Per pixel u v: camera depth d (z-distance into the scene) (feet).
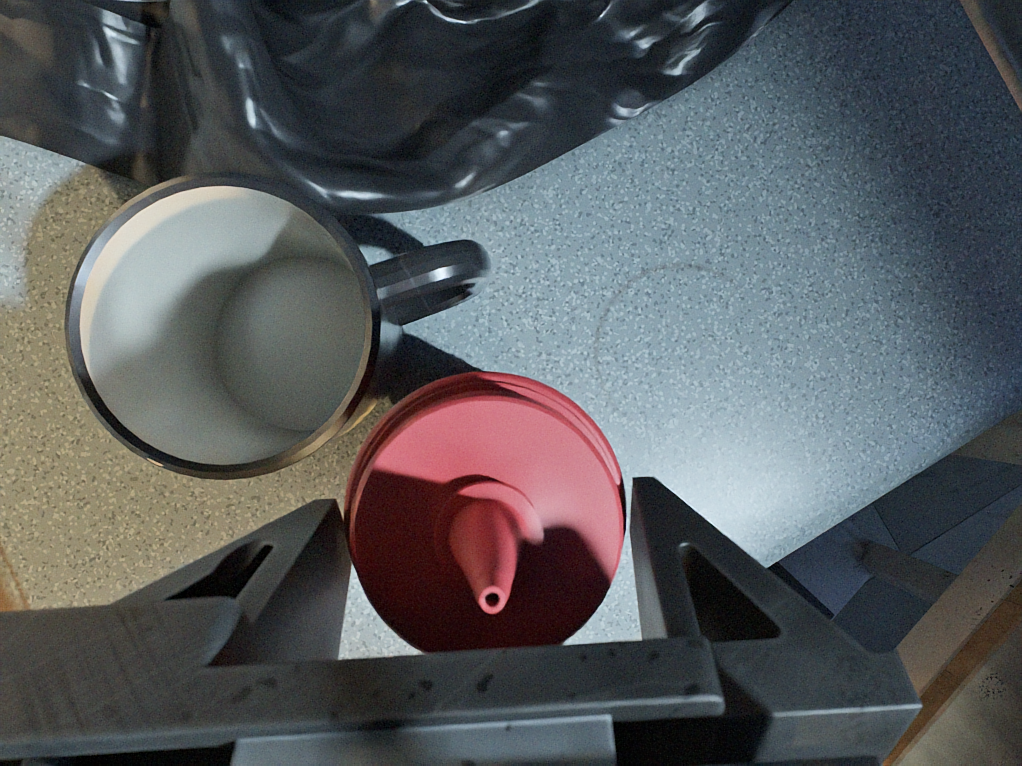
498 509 0.350
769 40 0.962
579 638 0.943
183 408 0.737
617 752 0.265
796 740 0.329
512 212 0.939
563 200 0.944
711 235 0.956
